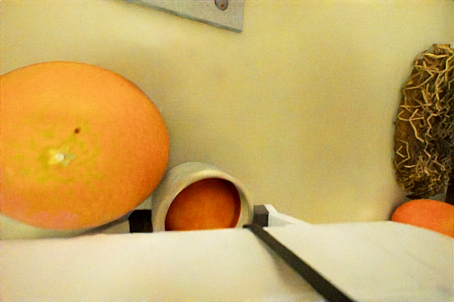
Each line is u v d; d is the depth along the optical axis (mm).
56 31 122
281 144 199
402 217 263
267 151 193
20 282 57
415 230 83
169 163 158
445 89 272
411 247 73
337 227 87
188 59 154
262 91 183
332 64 213
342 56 217
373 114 250
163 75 148
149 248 72
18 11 114
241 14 161
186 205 122
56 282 57
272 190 201
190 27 152
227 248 72
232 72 169
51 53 122
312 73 204
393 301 54
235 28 161
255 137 186
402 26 251
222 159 175
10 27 114
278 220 116
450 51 265
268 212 124
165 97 151
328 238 79
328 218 240
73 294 53
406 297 55
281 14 181
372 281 58
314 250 71
